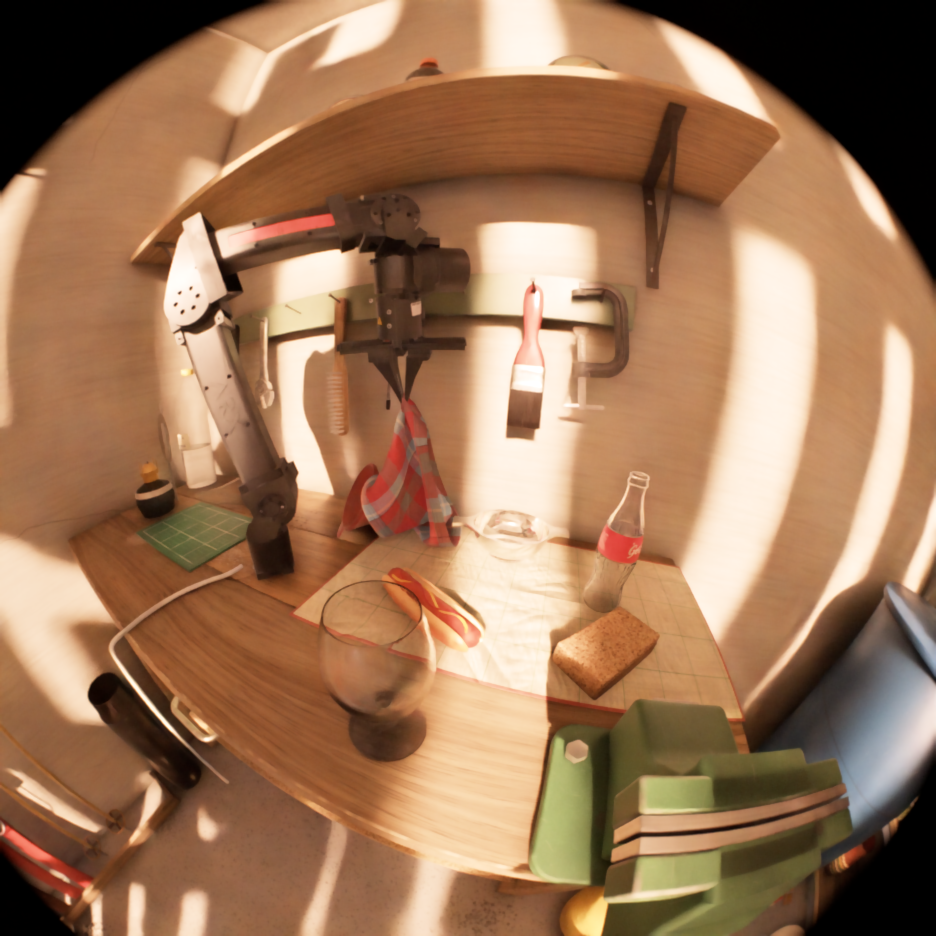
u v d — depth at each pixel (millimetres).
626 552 314
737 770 71
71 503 417
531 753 203
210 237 196
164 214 360
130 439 551
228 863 429
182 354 626
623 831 73
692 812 63
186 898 255
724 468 404
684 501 453
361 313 483
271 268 525
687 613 346
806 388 278
